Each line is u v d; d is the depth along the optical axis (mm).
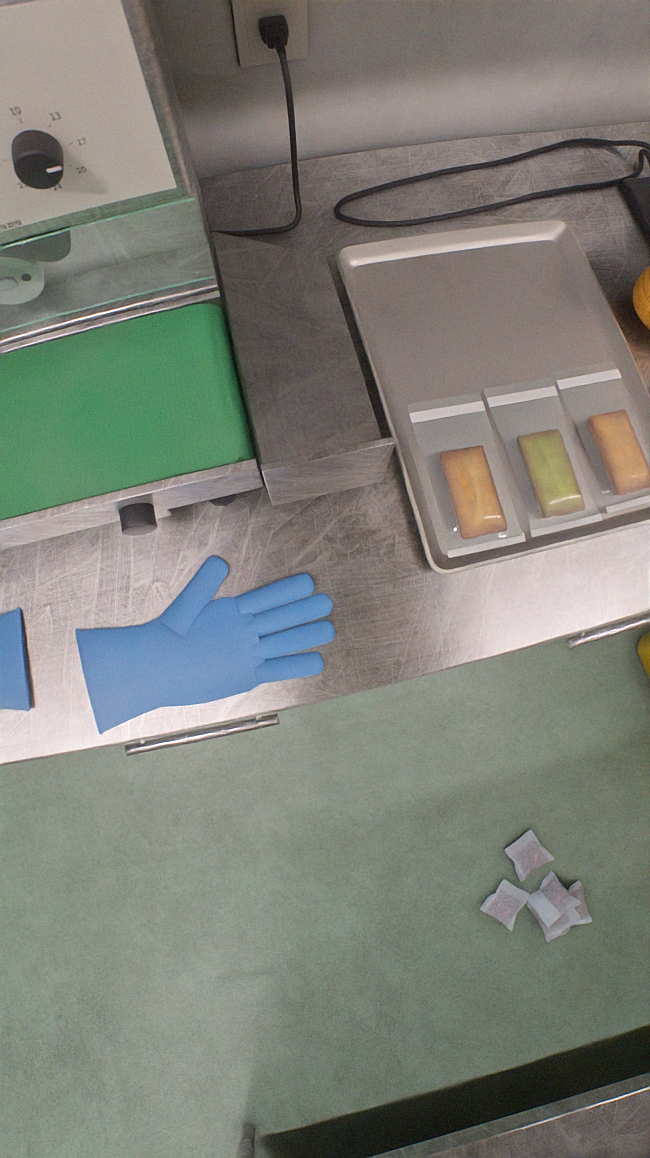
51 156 261
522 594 481
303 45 460
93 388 414
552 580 484
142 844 1158
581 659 1251
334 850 1160
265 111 526
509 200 570
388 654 470
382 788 1190
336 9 440
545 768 1197
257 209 572
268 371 434
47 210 310
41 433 406
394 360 528
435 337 535
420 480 502
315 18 444
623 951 1104
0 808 1169
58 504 394
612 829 1165
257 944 1112
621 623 589
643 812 1172
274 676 461
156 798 1181
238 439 408
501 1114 1032
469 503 473
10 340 420
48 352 422
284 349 450
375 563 487
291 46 458
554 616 477
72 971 1092
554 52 517
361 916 1127
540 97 569
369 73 507
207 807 1178
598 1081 1046
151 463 401
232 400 416
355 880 1145
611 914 1123
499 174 587
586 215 575
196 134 535
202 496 429
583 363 531
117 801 1178
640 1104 891
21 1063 1049
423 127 586
